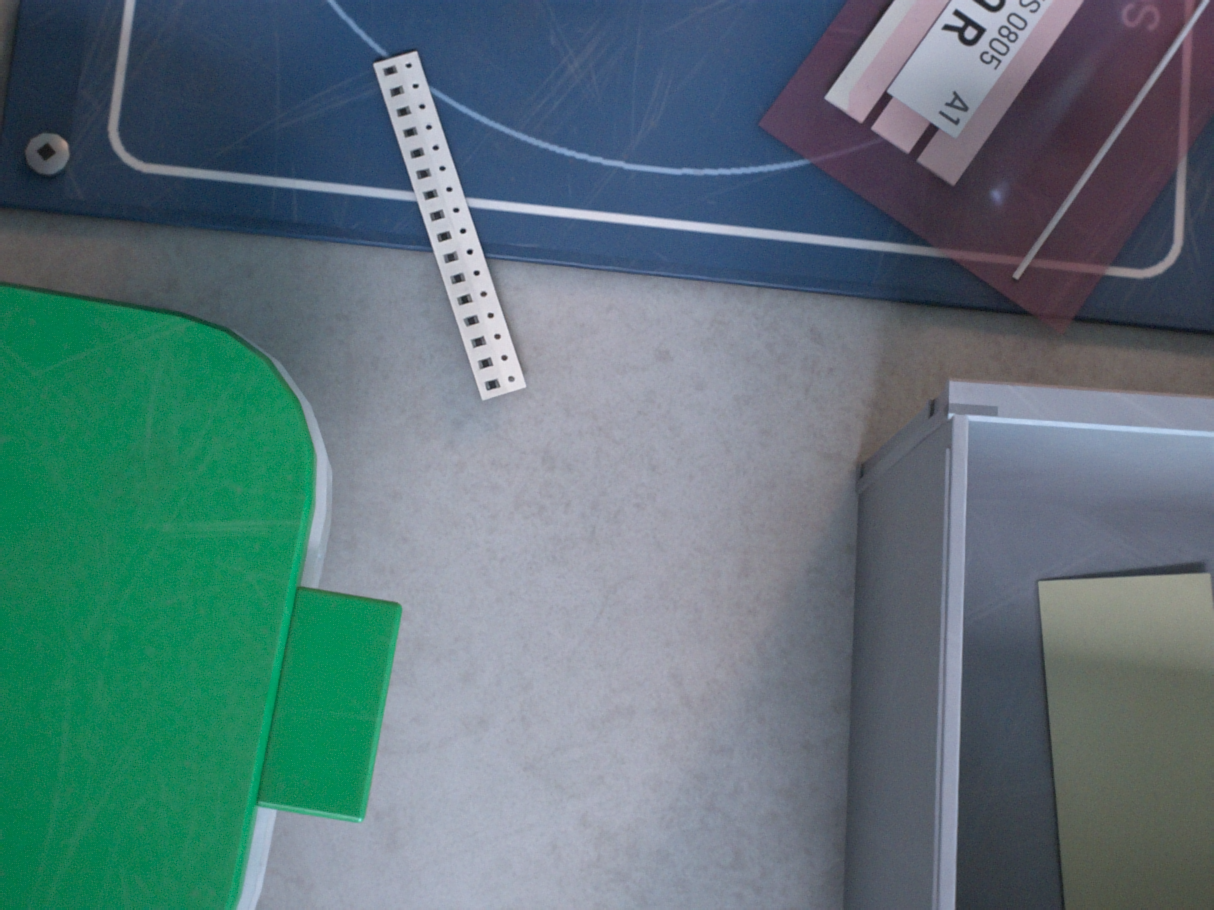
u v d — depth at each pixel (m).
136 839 0.307
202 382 0.318
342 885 0.370
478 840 0.373
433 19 0.395
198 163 0.388
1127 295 0.395
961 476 0.312
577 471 0.385
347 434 0.383
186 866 0.307
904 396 0.391
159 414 0.317
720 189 0.393
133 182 0.386
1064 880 0.373
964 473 0.312
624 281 0.392
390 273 0.389
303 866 0.370
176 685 0.311
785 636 0.383
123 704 0.310
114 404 0.317
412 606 0.379
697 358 0.390
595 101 0.395
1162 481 0.356
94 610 0.312
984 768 0.376
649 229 0.391
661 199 0.392
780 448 0.388
